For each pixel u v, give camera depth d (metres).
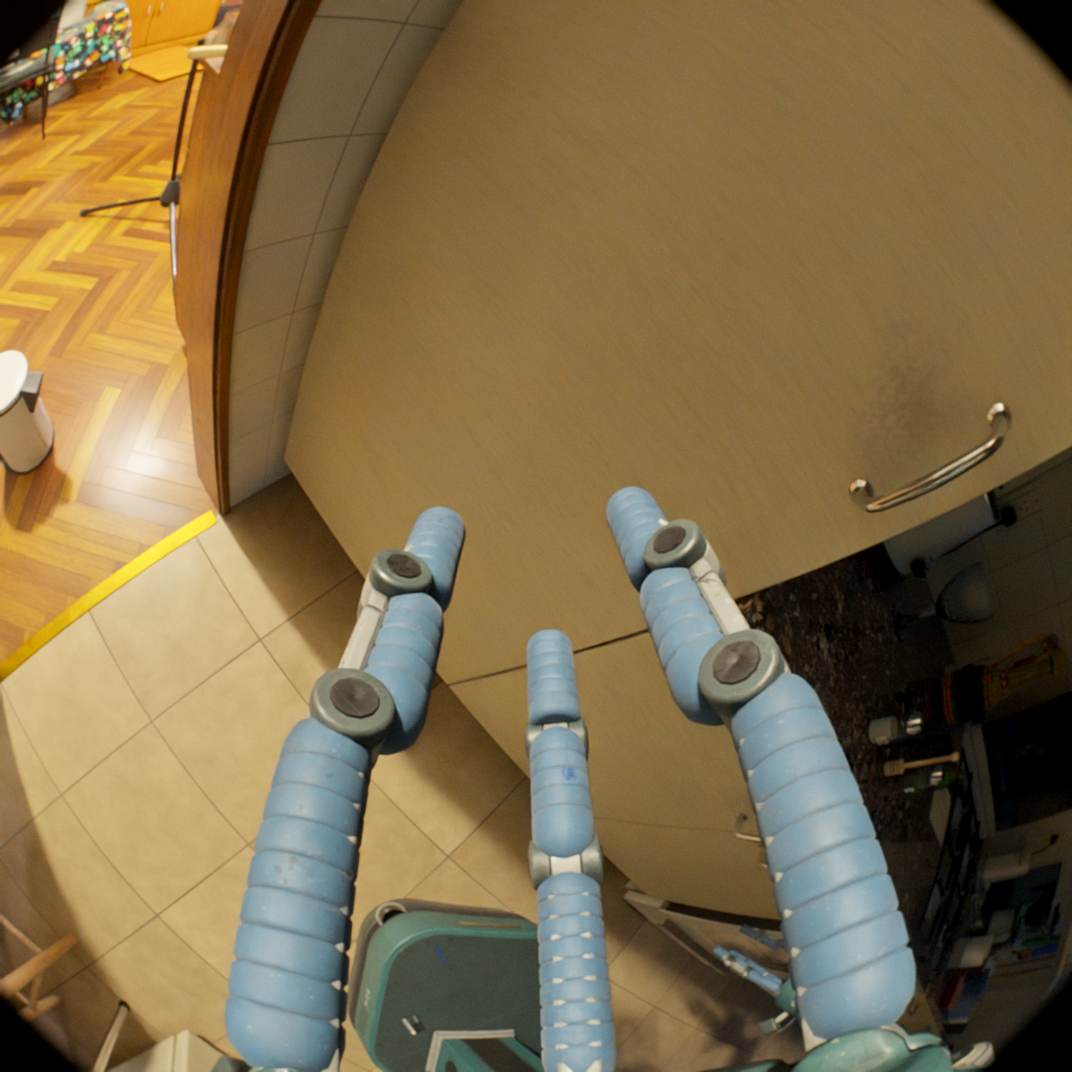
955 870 0.600
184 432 1.018
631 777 0.731
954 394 0.227
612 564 0.519
